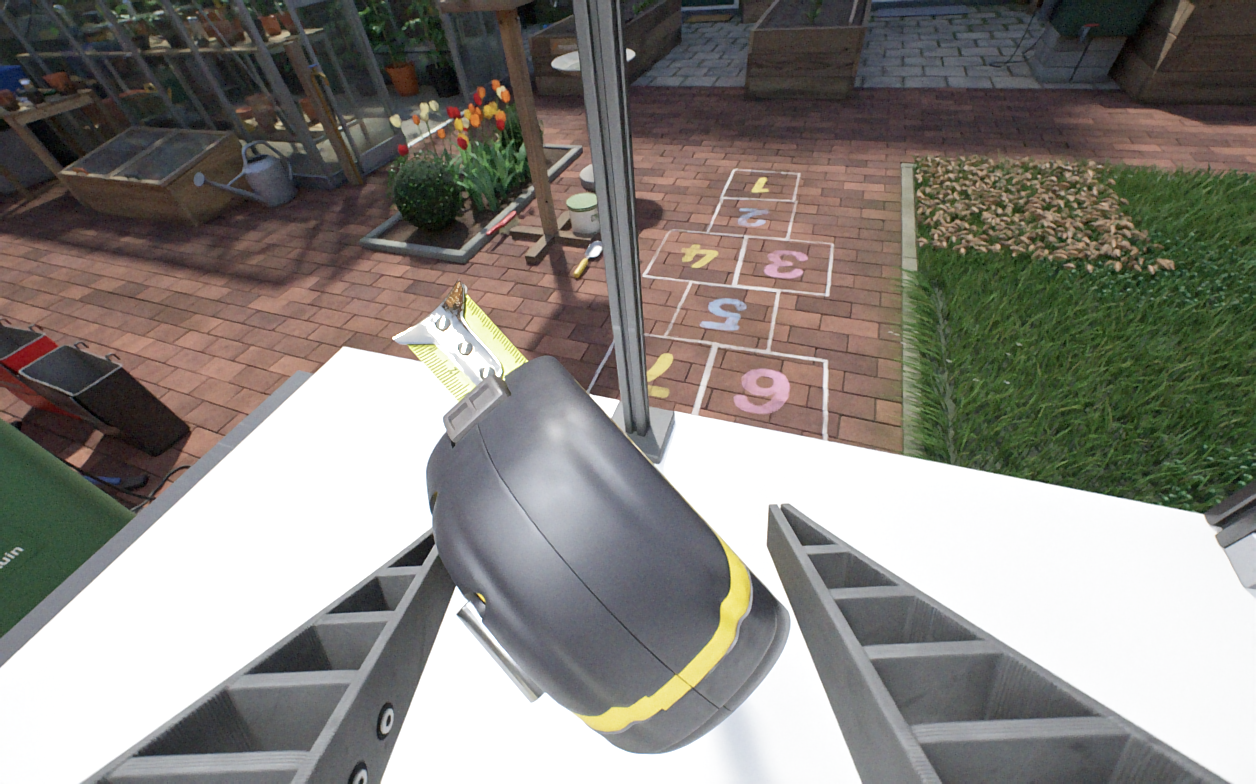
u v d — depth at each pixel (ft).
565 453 0.249
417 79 16.871
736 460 1.471
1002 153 9.149
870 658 0.202
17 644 1.285
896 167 9.142
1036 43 13.804
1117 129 9.410
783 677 1.064
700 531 0.247
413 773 1.005
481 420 0.298
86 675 1.204
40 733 1.122
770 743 0.986
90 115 12.996
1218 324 5.578
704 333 6.350
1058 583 1.147
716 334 6.274
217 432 5.880
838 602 0.236
